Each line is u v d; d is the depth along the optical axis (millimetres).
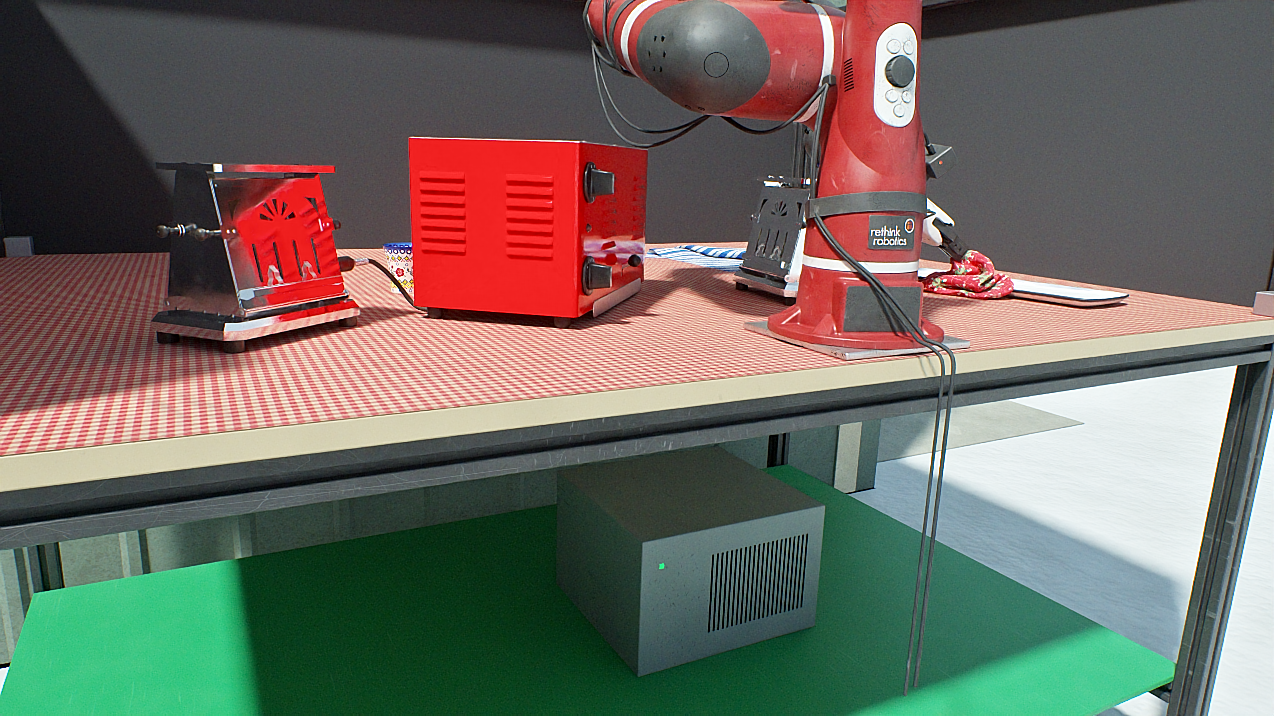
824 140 995
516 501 2327
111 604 1630
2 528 572
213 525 1968
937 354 898
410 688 1400
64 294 1169
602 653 1517
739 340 998
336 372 792
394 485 695
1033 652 1563
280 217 917
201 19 1632
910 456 3362
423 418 684
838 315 948
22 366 779
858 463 2940
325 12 1730
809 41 944
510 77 1938
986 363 995
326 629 1567
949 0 1833
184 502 623
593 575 1584
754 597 1537
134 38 1588
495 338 967
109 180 1619
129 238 1655
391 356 863
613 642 1527
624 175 1182
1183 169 1471
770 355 923
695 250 1922
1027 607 1727
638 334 1015
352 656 1485
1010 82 1761
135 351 850
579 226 997
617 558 1482
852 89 939
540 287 1018
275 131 1735
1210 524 1427
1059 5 1651
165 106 1635
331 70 1759
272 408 674
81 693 1361
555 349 919
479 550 1904
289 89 1730
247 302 866
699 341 985
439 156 1012
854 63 933
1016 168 1765
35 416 635
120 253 1652
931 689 1441
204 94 1661
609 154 1098
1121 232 1578
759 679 1455
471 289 1040
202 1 1626
